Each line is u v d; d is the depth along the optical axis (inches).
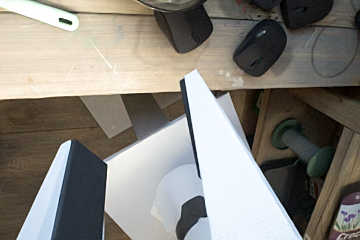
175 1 11.26
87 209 3.02
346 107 28.66
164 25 16.29
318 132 46.97
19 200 56.58
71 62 16.67
